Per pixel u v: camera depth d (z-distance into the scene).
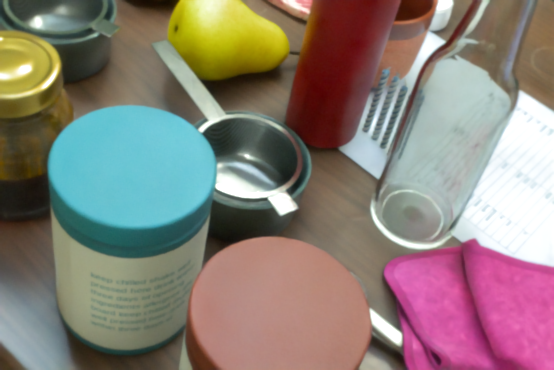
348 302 0.357
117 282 0.395
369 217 0.549
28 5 0.597
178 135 0.406
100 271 0.390
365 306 0.357
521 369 0.461
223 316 0.341
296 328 0.343
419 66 0.669
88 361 0.442
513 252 0.550
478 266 0.504
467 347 0.481
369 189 0.566
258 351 0.332
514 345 0.465
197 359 0.337
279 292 0.354
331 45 0.516
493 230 0.560
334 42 0.513
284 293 0.354
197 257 0.418
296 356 0.334
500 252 0.508
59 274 0.421
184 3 0.577
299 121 0.572
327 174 0.569
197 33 0.563
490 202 0.578
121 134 0.400
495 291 0.492
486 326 0.482
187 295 0.436
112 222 0.363
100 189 0.374
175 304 0.429
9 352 0.438
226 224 0.496
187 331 0.345
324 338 0.342
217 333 0.335
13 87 0.432
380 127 0.589
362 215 0.549
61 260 0.407
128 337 0.433
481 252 0.508
